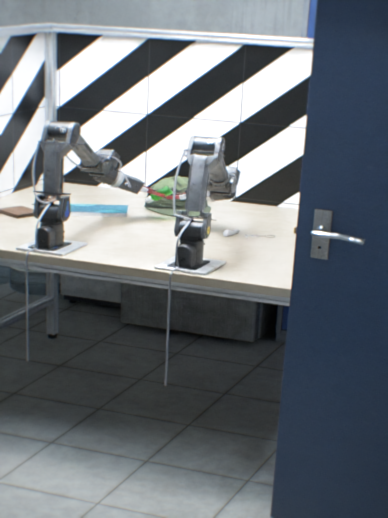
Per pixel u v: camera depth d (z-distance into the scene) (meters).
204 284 3.049
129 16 4.633
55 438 3.509
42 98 4.016
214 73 3.798
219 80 3.801
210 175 3.279
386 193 2.598
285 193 3.863
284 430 2.939
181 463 3.368
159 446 3.477
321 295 2.758
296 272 2.764
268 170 3.855
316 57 2.554
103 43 3.903
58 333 4.445
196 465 3.358
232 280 3.018
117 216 3.671
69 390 3.886
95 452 3.422
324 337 2.795
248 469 3.344
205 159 3.050
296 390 2.882
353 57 2.519
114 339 4.398
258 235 3.496
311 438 2.914
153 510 3.084
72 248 3.247
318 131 2.613
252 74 3.752
